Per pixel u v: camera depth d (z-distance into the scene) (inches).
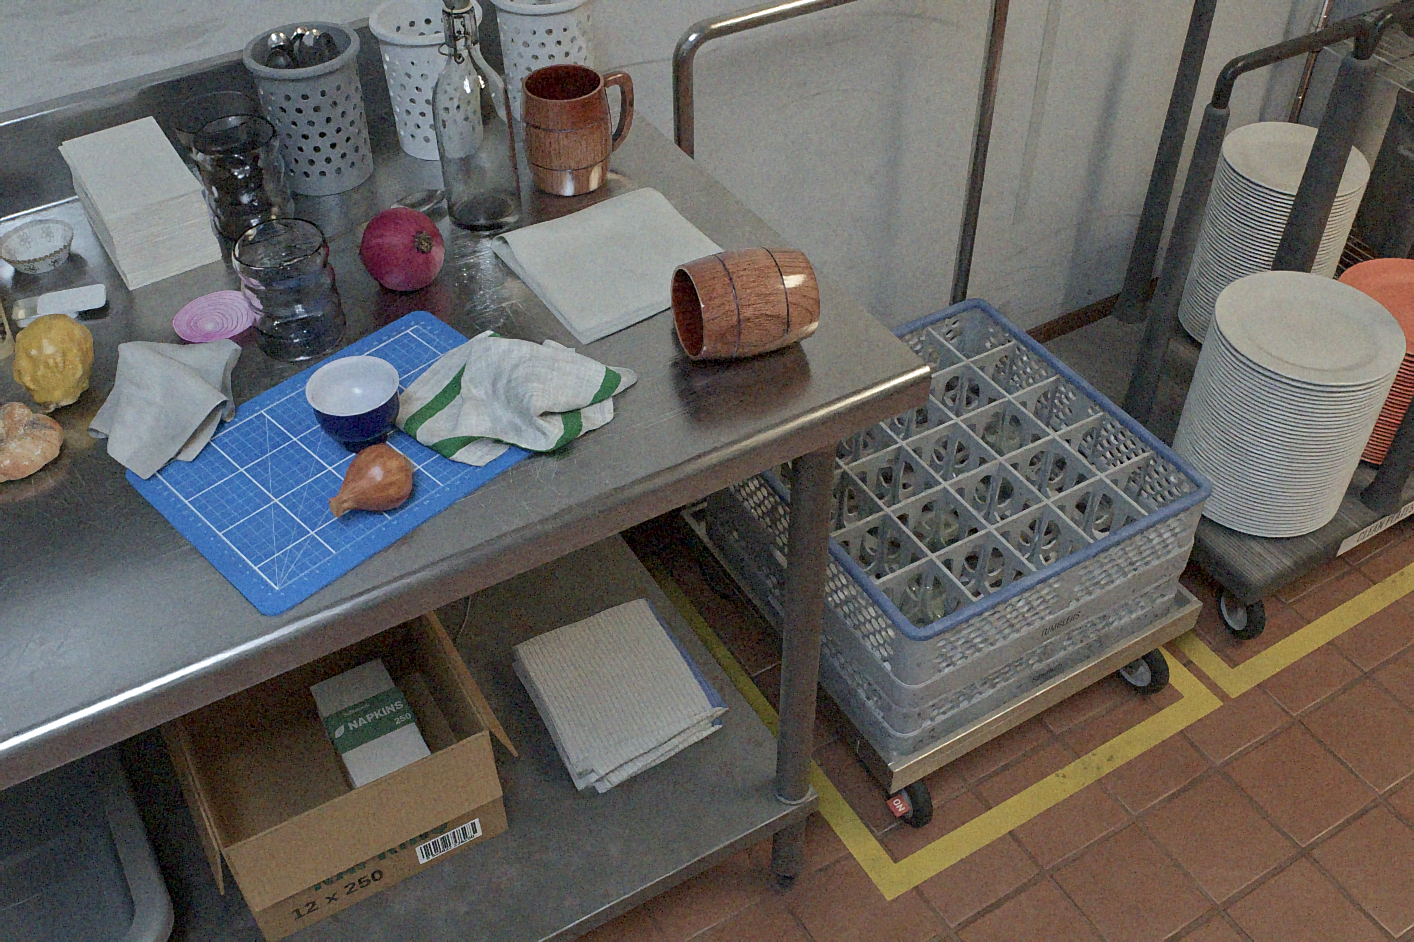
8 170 51.43
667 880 61.42
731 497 74.53
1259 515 76.18
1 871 61.16
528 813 63.59
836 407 43.83
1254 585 75.60
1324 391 69.86
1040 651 69.47
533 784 64.76
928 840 72.11
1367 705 78.13
